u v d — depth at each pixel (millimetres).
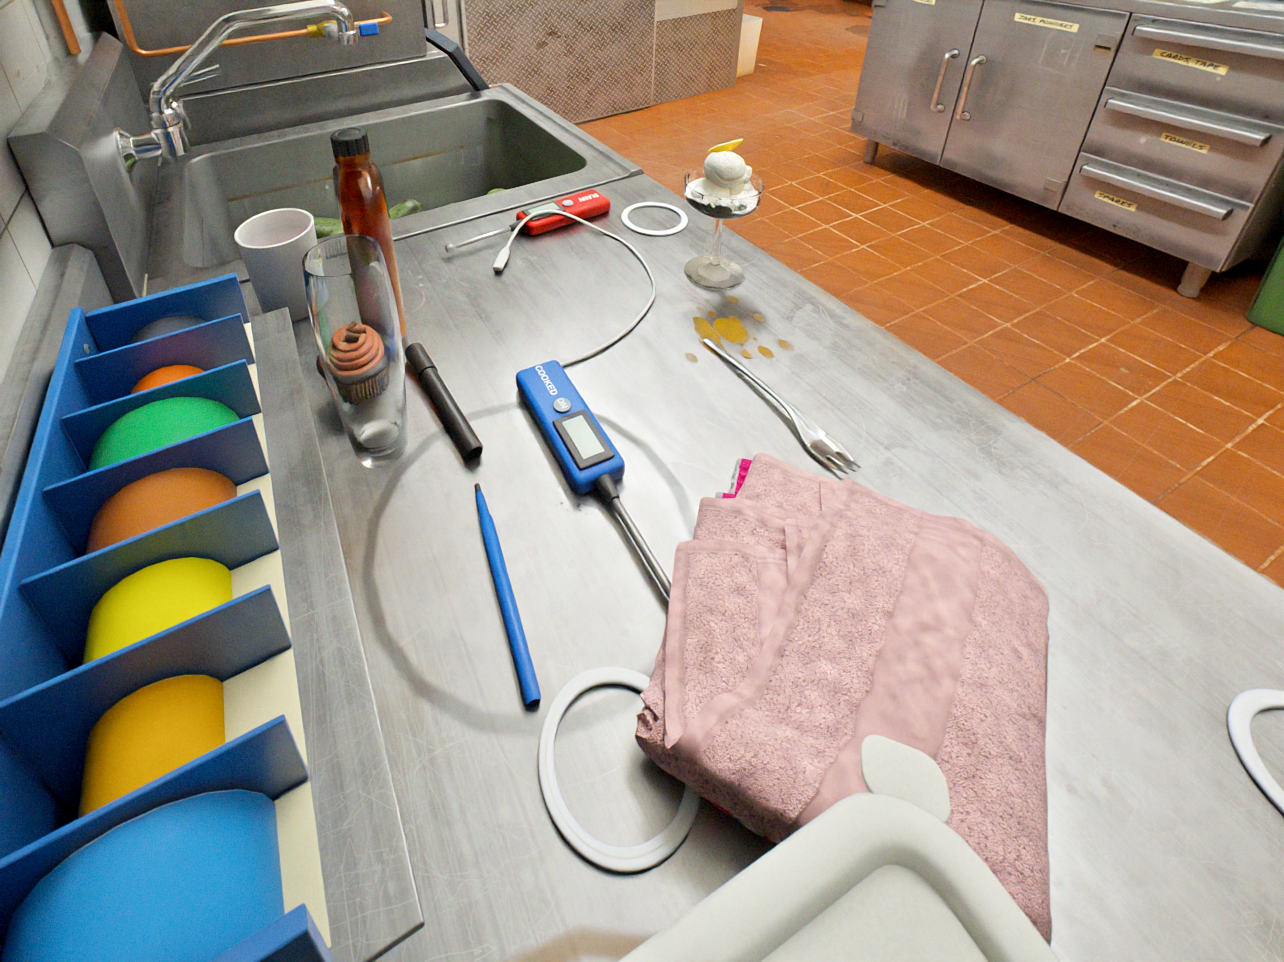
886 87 2549
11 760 264
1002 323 1838
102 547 337
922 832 195
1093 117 1946
